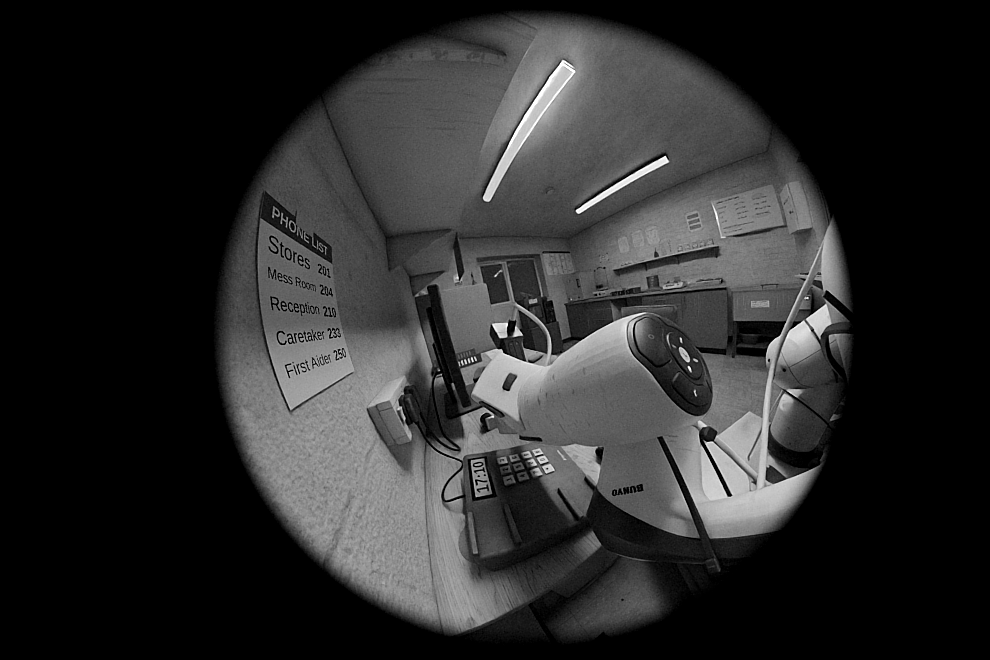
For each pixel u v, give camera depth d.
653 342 0.075
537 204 2.163
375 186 0.266
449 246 0.810
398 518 0.124
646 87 0.441
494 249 3.032
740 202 1.049
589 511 0.098
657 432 0.068
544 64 0.372
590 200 2.137
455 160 0.297
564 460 0.272
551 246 3.685
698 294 1.591
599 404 0.082
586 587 0.240
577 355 0.108
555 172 1.499
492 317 1.505
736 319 1.227
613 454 0.119
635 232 2.542
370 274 0.339
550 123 0.844
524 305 2.941
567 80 0.452
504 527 0.141
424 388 0.692
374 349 0.295
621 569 0.279
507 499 0.187
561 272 3.836
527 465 0.257
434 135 0.207
